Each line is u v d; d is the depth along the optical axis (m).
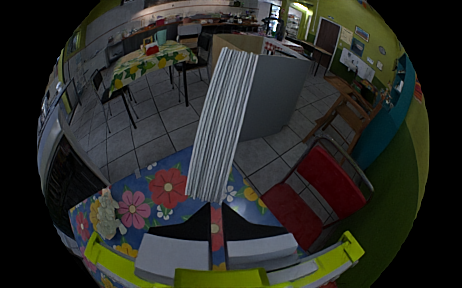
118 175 1.101
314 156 0.513
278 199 0.698
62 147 0.305
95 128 1.407
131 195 0.351
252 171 1.306
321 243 0.877
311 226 0.605
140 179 0.389
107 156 1.196
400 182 0.350
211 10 4.116
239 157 1.382
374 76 2.274
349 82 3.308
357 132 0.959
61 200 0.238
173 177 0.411
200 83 2.111
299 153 1.476
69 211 0.196
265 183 1.245
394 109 0.713
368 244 0.311
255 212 0.373
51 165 0.179
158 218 0.329
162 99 1.820
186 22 2.469
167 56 1.094
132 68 0.946
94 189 0.637
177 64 1.551
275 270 0.056
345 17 1.768
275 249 0.061
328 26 2.714
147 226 0.307
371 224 0.442
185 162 0.446
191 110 1.713
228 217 0.099
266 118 1.340
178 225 0.081
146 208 0.339
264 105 1.197
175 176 0.414
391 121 0.813
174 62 1.187
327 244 0.779
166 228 0.074
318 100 2.236
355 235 0.529
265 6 4.071
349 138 1.750
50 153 0.169
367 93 2.842
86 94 2.023
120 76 0.907
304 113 1.918
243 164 1.341
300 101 2.099
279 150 1.474
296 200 0.698
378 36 1.050
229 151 0.112
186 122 1.587
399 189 0.326
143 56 1.088
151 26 2.339
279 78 1.017
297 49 1.976
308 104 2.086
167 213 0.343
